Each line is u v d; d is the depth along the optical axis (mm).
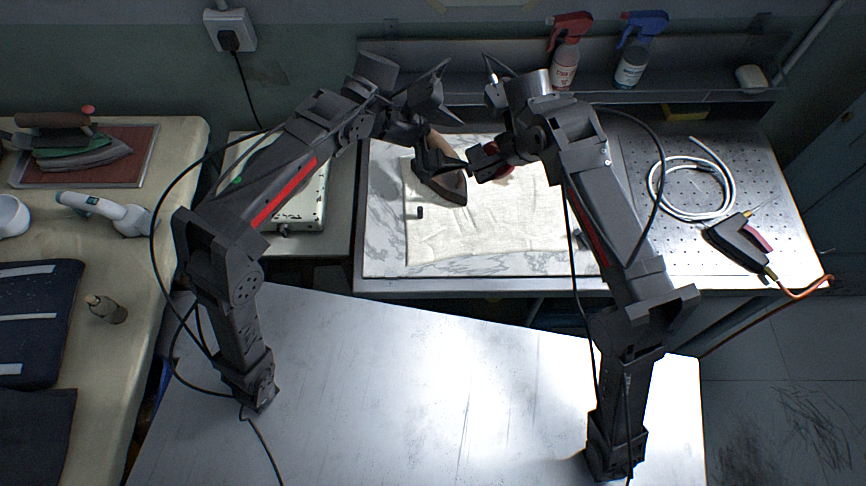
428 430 886
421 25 1115
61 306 1021
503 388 919
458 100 1161
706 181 1143
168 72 1231
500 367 937
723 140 1198
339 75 1241
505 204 1108
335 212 1254
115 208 1096
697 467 856
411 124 764
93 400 966
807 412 1767
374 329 973
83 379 985
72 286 1047
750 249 1037
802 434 1734
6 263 1073
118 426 945
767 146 1192
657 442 874
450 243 1062
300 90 1284
